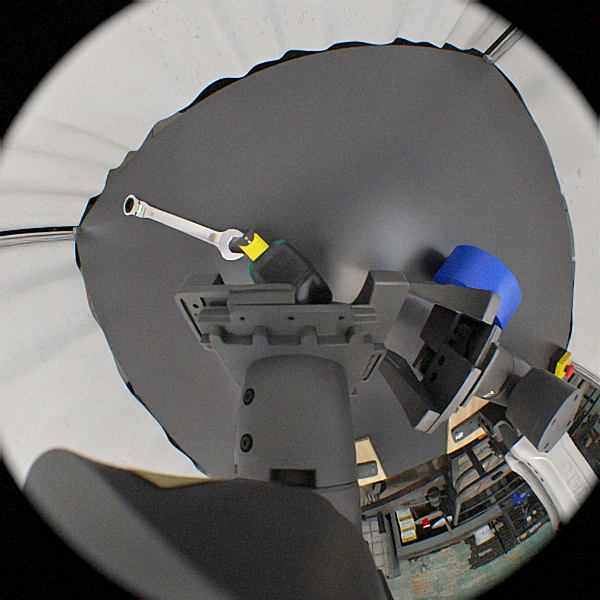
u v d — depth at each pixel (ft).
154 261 0.919
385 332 0.387
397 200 0.779
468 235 0.777
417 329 0.905
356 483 0.189
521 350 0.887
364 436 1.089
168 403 1.162
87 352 0.886
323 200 0.806
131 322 1.027
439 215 0.773
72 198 0.677
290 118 0.714
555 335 0.831
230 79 0.841
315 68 0.613
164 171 0.798
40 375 0.429
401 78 0.585
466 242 0.787
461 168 0.697
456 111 0.599
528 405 0.247
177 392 1.119
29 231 1.297
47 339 0.582
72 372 0.702
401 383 0.468
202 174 0.800
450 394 0.350
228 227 0.857
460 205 0.747
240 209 0.835
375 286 0.303
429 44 0.502
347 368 0.326
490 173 0.673
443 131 0.654
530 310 0.819
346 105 0.676
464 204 0.743
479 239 0.774
